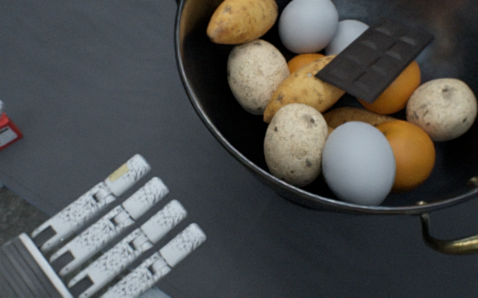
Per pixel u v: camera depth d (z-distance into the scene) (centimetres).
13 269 28.3
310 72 47.1
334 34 53.0
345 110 52.6
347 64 46.1
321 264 57.6
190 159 63.0
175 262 30.9
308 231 59.3
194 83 43.5
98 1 73.7
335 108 58.5
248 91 49.4
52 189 61.1
